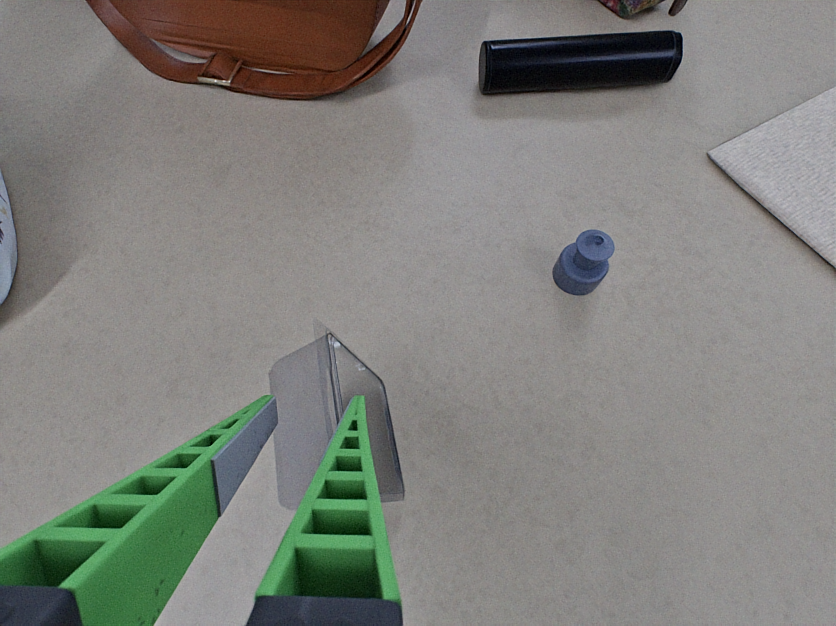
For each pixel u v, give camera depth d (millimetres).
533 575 223
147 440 258
